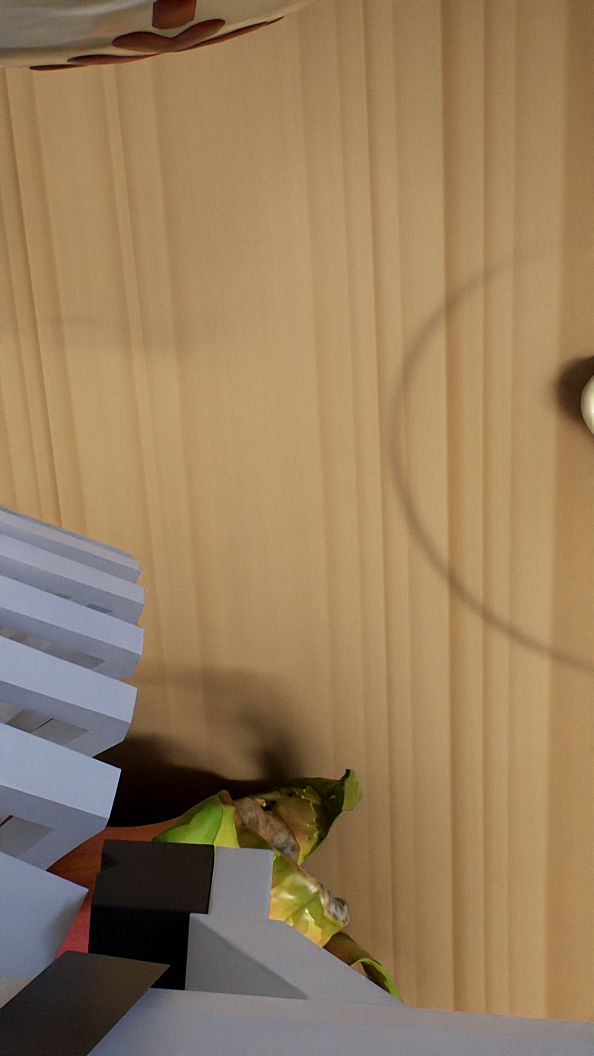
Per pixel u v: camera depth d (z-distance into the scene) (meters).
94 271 0.361
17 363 0.372
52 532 0.257
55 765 0.238
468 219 0.343
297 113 0.342
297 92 0.341
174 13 0.189
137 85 0.346
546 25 0.328
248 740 0.393
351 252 0.350
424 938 0.403
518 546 0.365
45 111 0.351
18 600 0.244
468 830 0.391
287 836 0.395
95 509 0.380
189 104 0.346
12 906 0.236
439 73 0.335
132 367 0.367
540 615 0.370
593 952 0.396
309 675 0.385
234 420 0.367
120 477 0.376
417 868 0.397
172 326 0.362
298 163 0.346
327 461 0.366
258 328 0.359
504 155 0.338
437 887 0.397
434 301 0.350
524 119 0.335
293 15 0.336
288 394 0.363
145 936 0.234
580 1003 0.401
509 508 0.363
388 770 0.389
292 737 0.391
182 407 0.368
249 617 0.382
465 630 0.374
